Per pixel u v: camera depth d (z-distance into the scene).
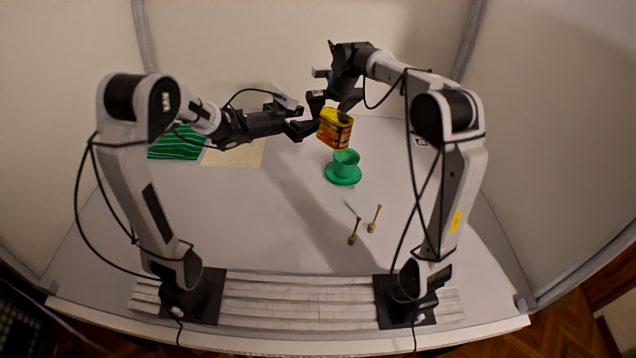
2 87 0.325
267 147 0.934
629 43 0.290
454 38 0.909
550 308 1.184
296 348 0.468
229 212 0.705
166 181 0.765
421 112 0.313
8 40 0.311
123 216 0.646
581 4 0.387
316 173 0.855
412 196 0.814
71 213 0.589
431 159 0.973
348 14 0.865
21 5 0.315
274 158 0.892
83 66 0.582
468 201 0.327
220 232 0.654
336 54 0.490
